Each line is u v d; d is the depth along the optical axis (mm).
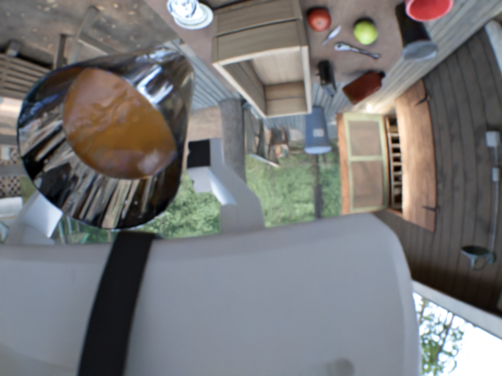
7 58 710
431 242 2158
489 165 1154
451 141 1696
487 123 1112
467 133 1412
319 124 3490
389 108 3445
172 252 51
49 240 70
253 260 51
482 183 1261
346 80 873
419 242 2475
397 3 345
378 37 514
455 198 1692
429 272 2125
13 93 850
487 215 1190
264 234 56
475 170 1352
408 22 338
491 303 956
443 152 1873
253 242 54
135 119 87
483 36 849
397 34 477
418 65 1764
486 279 1095
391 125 4247
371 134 3840
